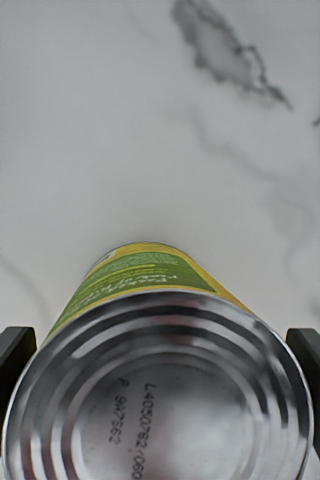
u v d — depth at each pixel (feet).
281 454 0.269
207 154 0.567
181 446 0.258
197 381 0.253
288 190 0.588
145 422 0.253
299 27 0.560
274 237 0.595
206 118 0.560
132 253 0.448
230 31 0.549
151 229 0.570
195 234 0.579
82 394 0.246
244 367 0.258
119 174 0.555
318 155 0.587
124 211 0.562
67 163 0.545
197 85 0.553
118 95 0.542
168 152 0.560
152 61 0.542
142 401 0.251
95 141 0.546
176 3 0.536
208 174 0.571
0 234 0.546
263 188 0.583
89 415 0.247
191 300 0.247
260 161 0.578
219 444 0.261
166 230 0.573
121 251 0.501
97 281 0.342
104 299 0.249
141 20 0.533
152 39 0.538
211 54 0.550
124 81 0.540
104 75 0.536
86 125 0.542
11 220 0.545
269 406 0.264
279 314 0.611
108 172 0.553
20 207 0.544
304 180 0.589
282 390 0.264
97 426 0.249
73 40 0.526
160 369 0.249
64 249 0.559
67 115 0.537
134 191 0.561
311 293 0.614
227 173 0.574
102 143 0.547
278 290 0.606
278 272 0.603
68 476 0.251
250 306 0.604
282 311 0.611
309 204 0.595
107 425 0.250
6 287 0.555
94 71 0.534
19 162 0.537
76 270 0.565
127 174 0.557
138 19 0.533
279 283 0.605
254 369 0.259
